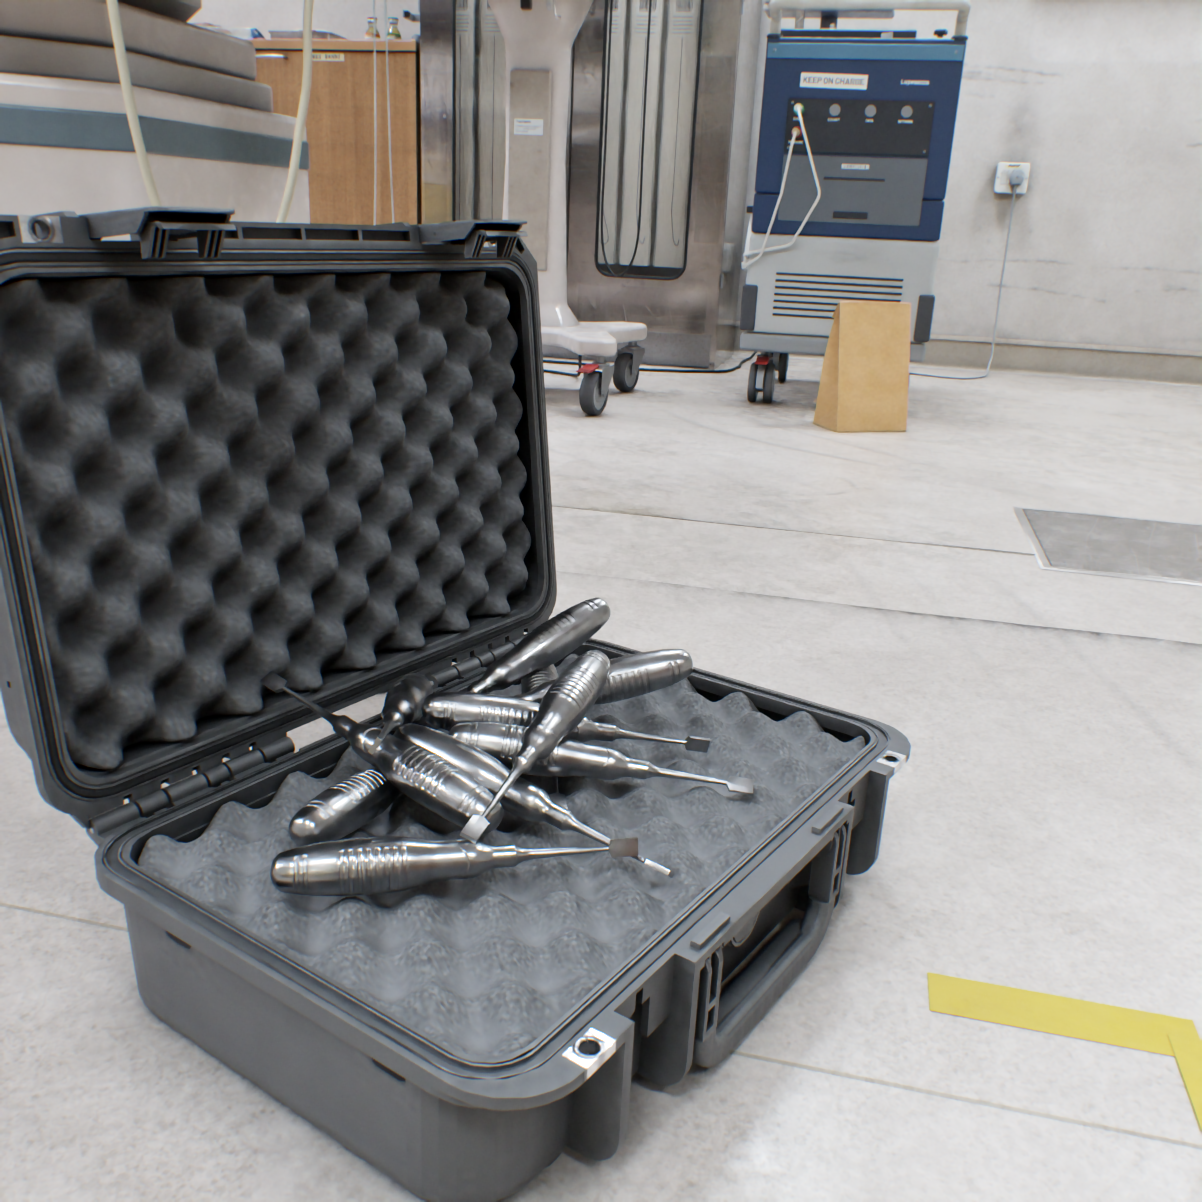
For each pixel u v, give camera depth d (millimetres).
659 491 1859
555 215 2662
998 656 1198
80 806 615
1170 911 754
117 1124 542
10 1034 596
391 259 756
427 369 821
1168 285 3489
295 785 696
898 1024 635
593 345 2495
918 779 920
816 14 2877
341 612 777
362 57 3362
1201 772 955
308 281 718
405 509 800
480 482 876
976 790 906
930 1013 645
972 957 697
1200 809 893
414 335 805
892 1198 520
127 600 638
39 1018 609
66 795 608
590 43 3198
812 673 1129
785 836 653
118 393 617
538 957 551
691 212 3276
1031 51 3380
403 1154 494
